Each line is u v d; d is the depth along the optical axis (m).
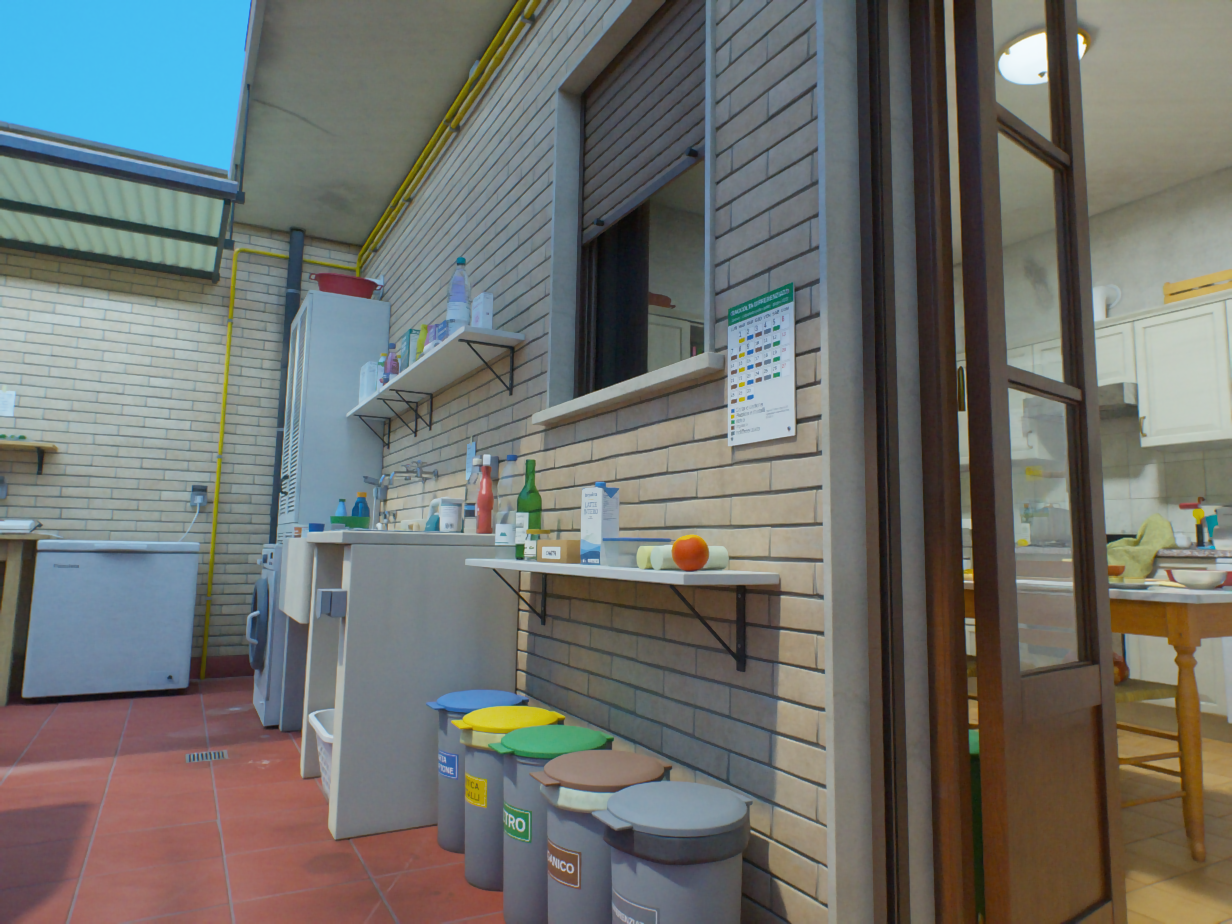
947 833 1.418
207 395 5.176
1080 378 1.799
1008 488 1.520
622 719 2.008
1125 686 2.515
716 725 1.664
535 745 1.817
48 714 3.915
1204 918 1.918
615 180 2.438
